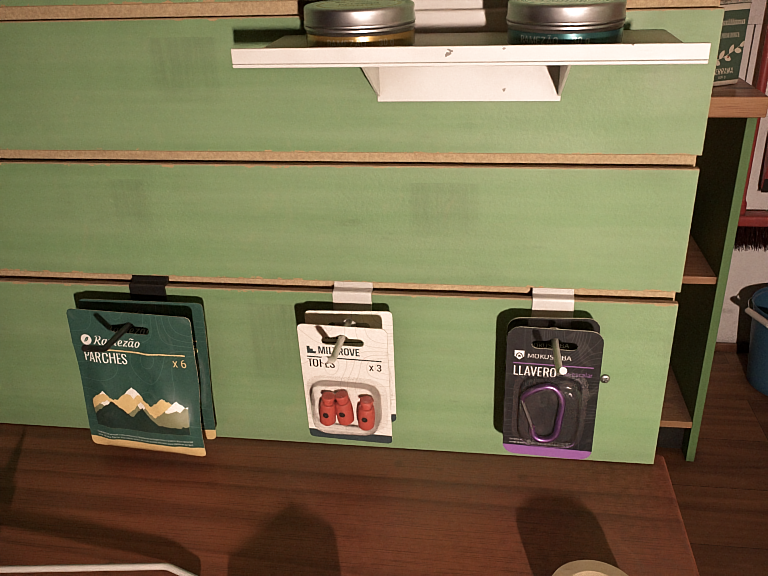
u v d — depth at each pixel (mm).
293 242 560
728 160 1594
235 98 518
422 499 575
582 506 563
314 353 549
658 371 564
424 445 625
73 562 529
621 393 577
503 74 484
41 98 538
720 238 1632
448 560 519
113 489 597
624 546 526
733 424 1983
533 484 586
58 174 563
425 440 623
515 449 574
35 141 554
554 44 370
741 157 1519
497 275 548
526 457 616
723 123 1638
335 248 557
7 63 530
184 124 532
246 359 613
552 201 518
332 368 553
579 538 534
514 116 497
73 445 650
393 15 405
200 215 561
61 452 642
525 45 372
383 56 384
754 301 2104
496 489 582
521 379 544
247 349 608
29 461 632
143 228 573
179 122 532
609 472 596
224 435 651
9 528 561
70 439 658
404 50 381
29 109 543
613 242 525
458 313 567
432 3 478
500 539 535
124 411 594
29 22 515
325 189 538
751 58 1949
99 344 577
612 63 370
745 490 1755
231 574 514
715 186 1681
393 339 585
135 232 575
